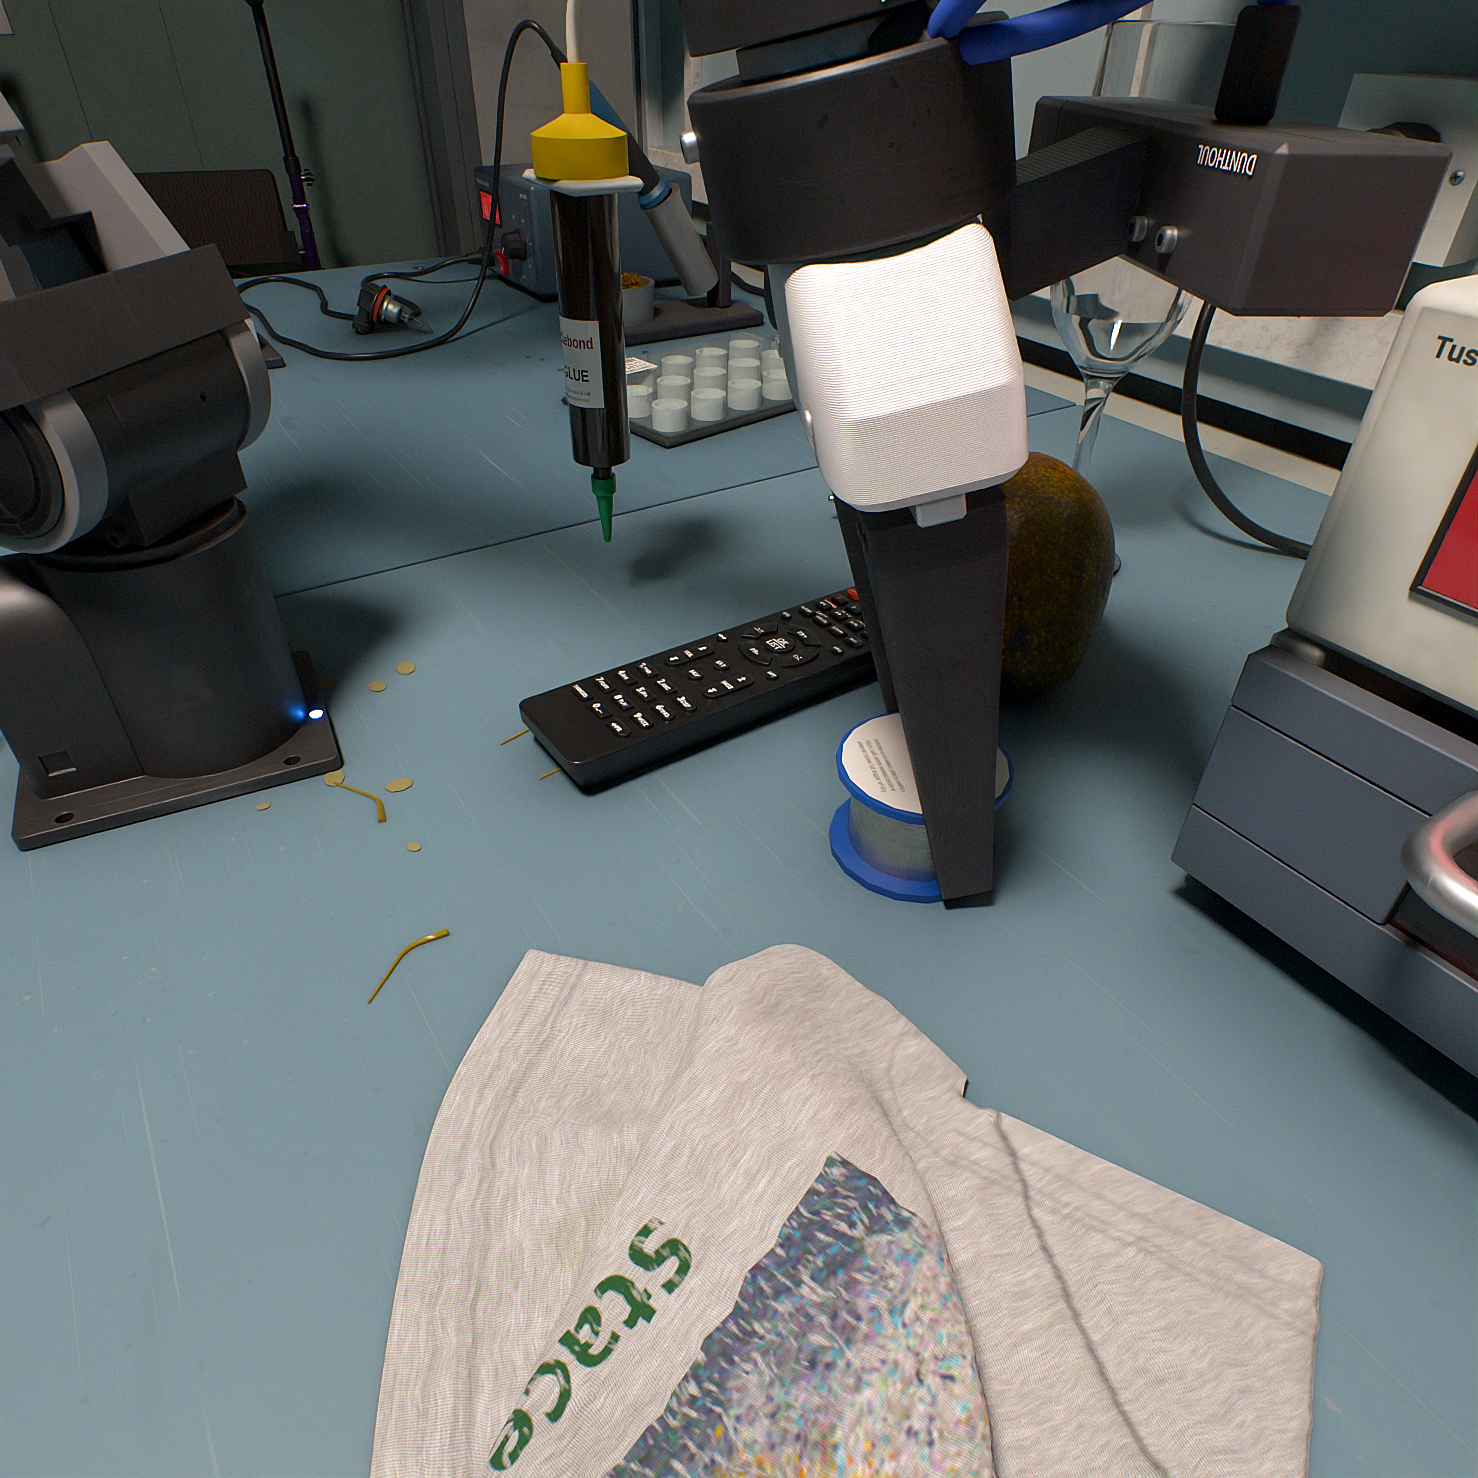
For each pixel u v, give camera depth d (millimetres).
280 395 675
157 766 332
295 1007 267
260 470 568
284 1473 182
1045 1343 200
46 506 261
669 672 369
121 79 2247
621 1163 218
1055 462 378
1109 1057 257
